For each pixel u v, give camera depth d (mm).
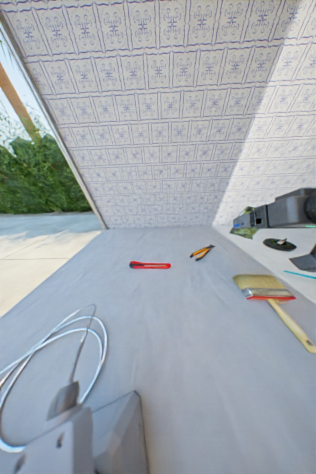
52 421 75
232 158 465
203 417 133
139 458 105
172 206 626
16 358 185
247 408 137
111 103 358
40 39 282
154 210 644
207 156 460
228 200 602
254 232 236
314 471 106
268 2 253
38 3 253
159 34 278
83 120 384
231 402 141
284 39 284
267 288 260
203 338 200
